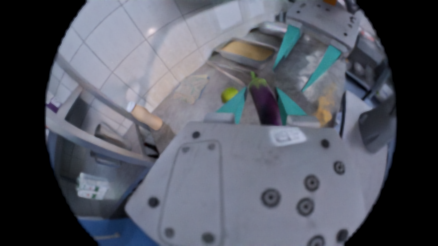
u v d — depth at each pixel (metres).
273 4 0.583
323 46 0.417
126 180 0.315
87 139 0.130
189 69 0.562
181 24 0.374
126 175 0.327
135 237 0.247
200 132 0.078
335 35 0.071
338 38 0.069
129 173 0.328
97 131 0.291
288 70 0.401
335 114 0.255
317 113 0.284
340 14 0.051
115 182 0.326
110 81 0.299
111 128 0.392
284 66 0.418
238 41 0.543
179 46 0.443
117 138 0.323
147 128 0.534
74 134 0.095
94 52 0.183
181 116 0.445
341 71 0.309
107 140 0.267
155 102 0.529
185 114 0.444
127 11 0.186
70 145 0.194
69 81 0.134
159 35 0.346
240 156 0.055
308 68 0.376
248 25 0.611
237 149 0.060
